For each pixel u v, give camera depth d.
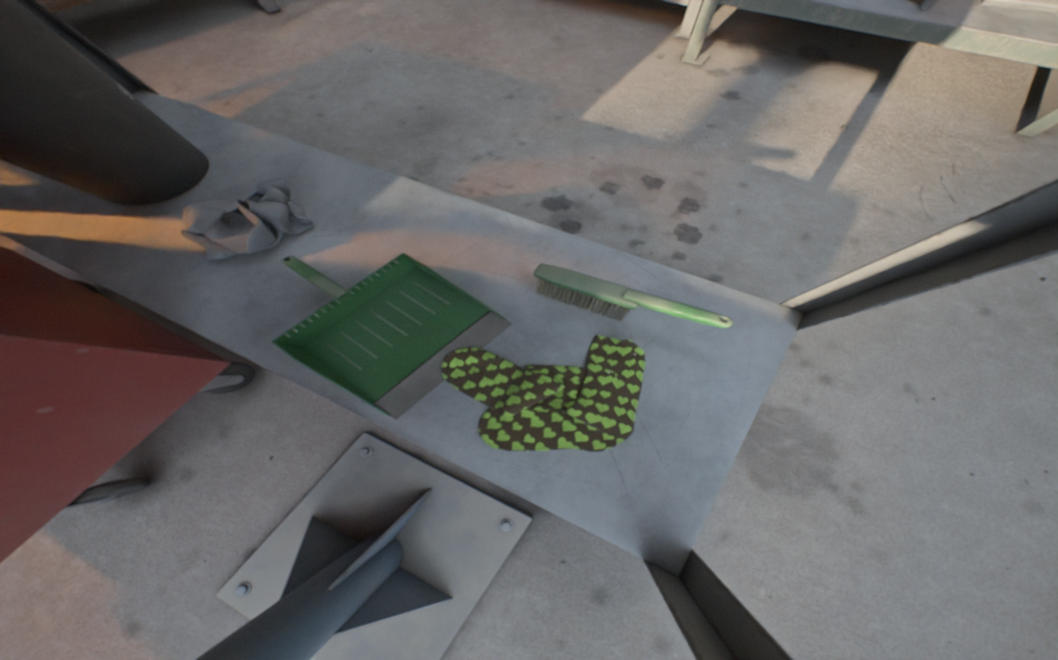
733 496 0.556
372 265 0.496
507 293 0.473
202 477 0.582
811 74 1.011
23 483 0.400
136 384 0.439
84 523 0.556
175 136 0.532
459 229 0.521
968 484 0.557
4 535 0.416
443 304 0.463
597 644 0.482
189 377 0.493
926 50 1.050
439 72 1.047
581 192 0.834
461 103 0.984
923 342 0.659
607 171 0.862
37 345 0.340
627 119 0.942
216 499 0.567
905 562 0.515
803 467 0.572
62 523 0.557
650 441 0.389
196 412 0.628
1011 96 0.954
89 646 0.491
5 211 0.553
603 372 0.414
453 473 0.577
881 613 0.491
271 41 1.135
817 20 0.841
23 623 0.503
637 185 0.841
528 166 0.874
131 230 0.531
